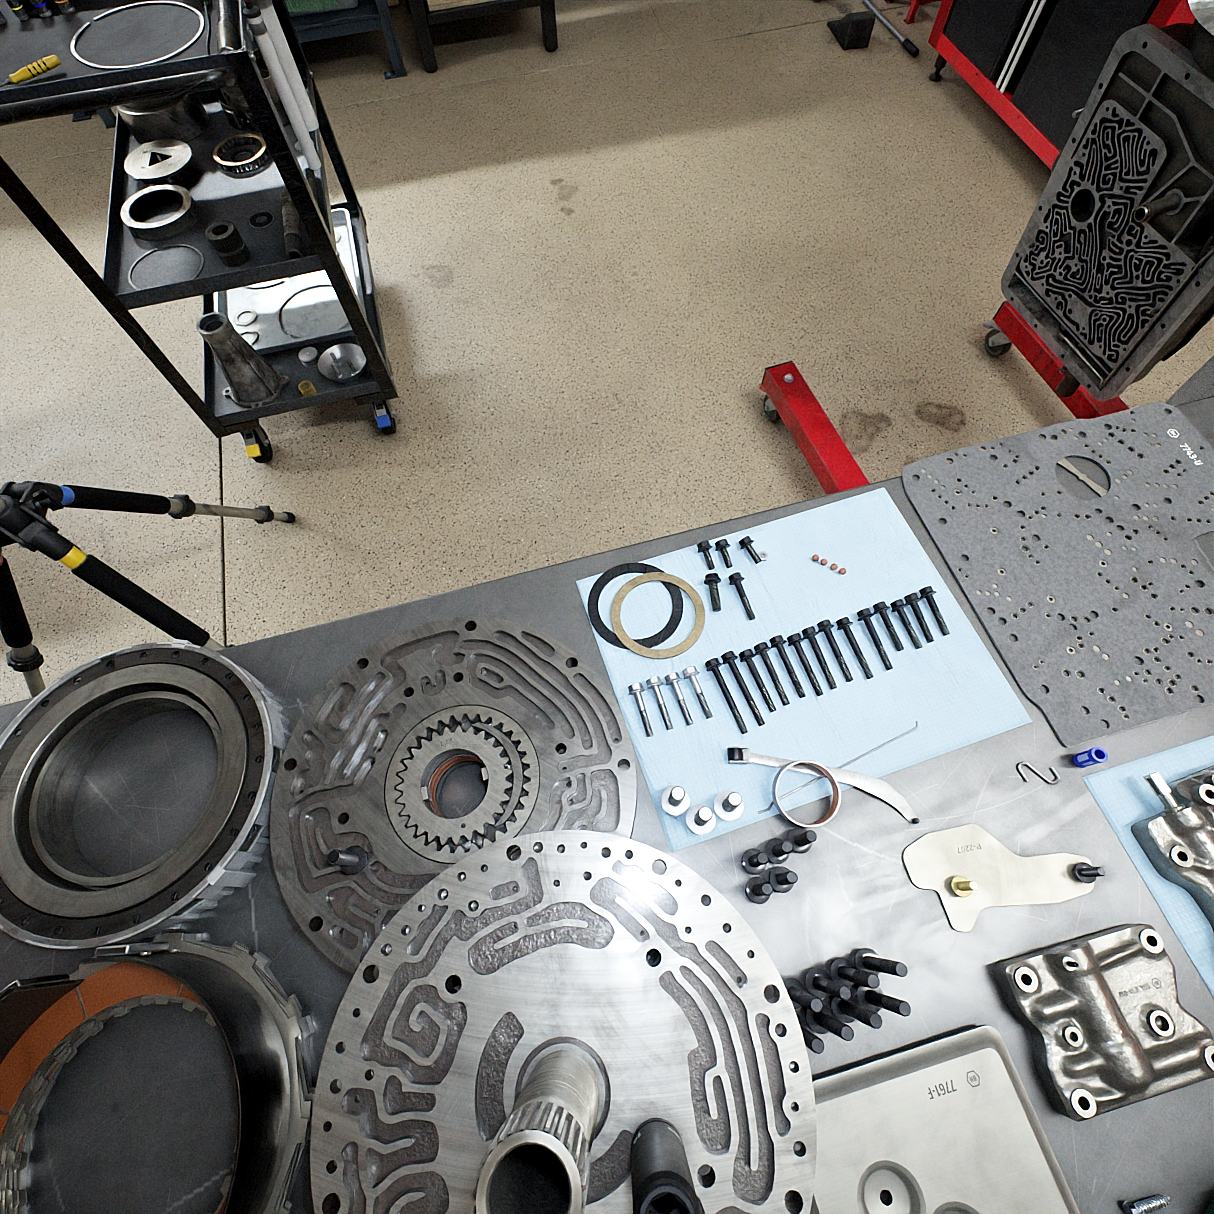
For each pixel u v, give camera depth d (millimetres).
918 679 508
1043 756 481
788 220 2089
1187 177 864
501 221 2120
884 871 449
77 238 2132
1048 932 431
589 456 1697
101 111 2357
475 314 1936
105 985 410
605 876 356
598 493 1646
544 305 1945
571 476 1671
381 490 1665
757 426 1728
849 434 1709
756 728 494
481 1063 325
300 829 420
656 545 566
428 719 450
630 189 2177
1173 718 491
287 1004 411
